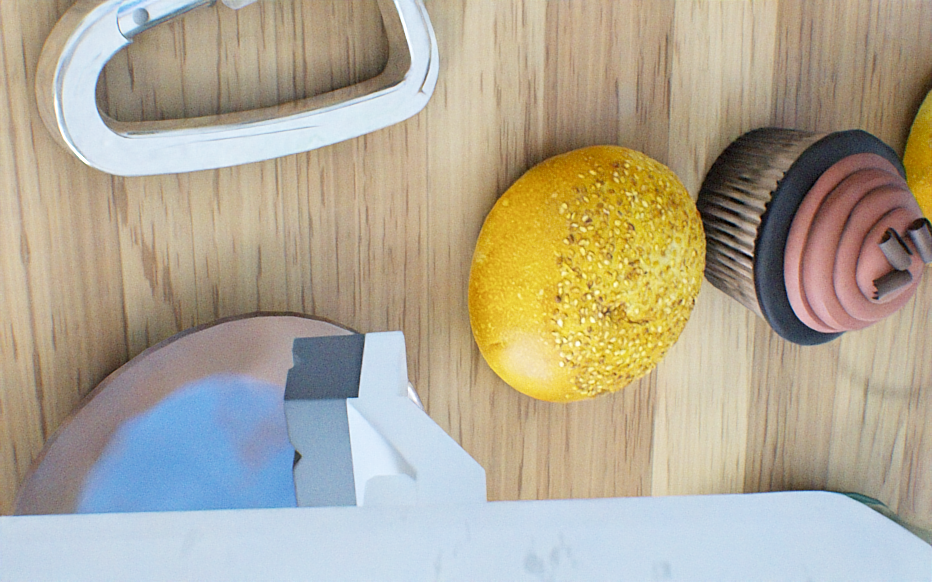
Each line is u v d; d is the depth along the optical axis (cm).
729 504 16.0
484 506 16.1
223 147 35.4
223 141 35.4
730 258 46.4
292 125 36.4
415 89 38.3
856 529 15.4
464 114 41.0
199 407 37.4
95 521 16.1
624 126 44.7
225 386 37.6
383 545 15.5
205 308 37.9
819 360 53.6
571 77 42.9
